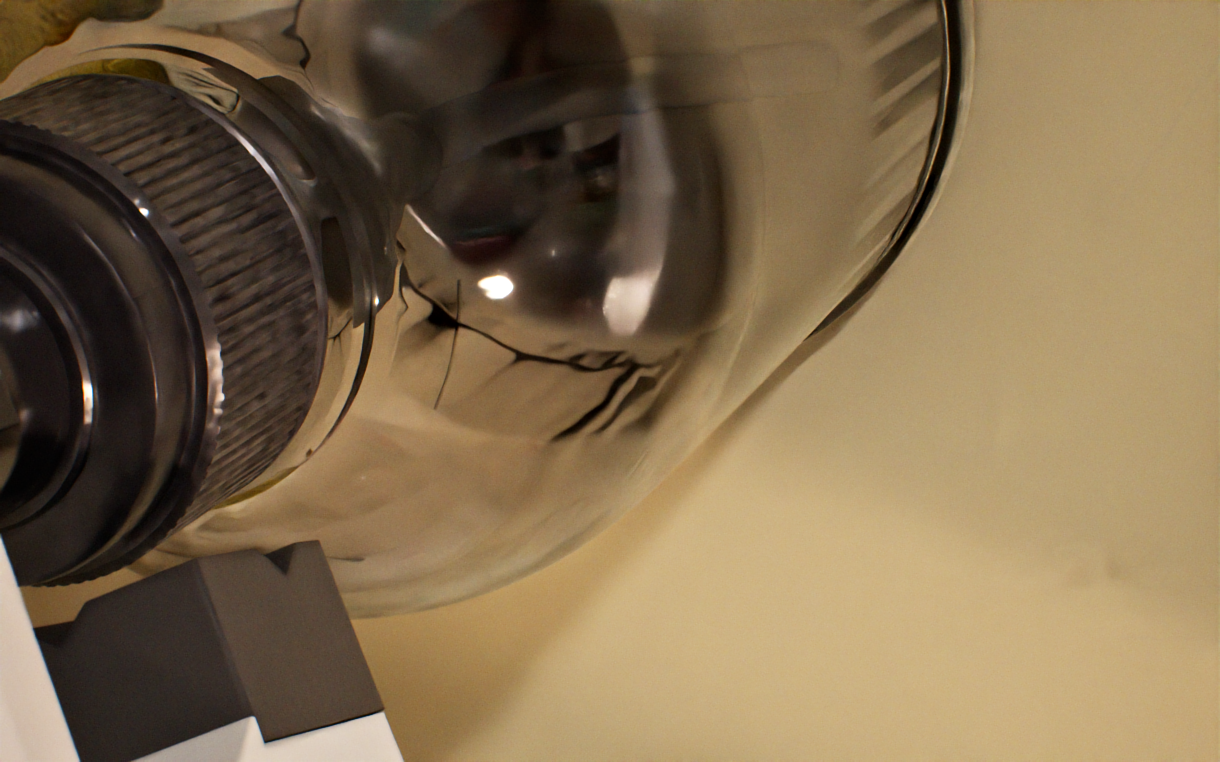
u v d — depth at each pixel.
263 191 0.170
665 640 0.288
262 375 0.167
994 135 0.265
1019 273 0.267
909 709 0.282
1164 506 0.269
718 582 0.284
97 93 0.169
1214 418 0.265
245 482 0.175
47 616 0.309
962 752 0.281
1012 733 0.279
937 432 0.274
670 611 0.287
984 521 0.275
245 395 0.165
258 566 0.149
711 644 0.286
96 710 0.145
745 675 0.286
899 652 0.281
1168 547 0.270
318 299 0.173
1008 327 0.269
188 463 0.163
